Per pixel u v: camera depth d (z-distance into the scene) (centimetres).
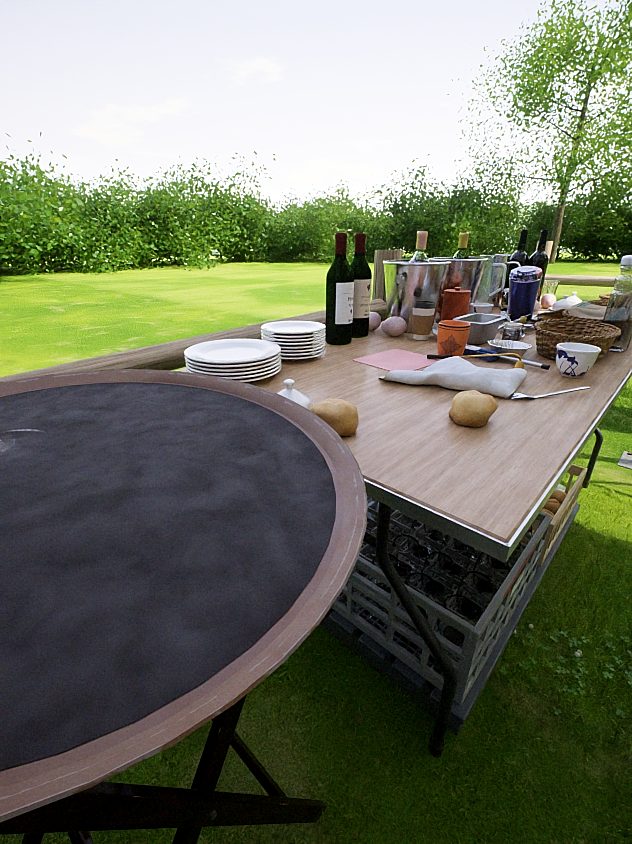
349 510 35.2
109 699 21.2
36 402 60.5
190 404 59.7
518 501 44.9
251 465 43.4
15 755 18.9
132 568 29.7
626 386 303.8
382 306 170.9
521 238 170.4
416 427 62.8
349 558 28.7
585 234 2197.5
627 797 80.6
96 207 1525.9
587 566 138.0
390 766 85.5
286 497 38.0
